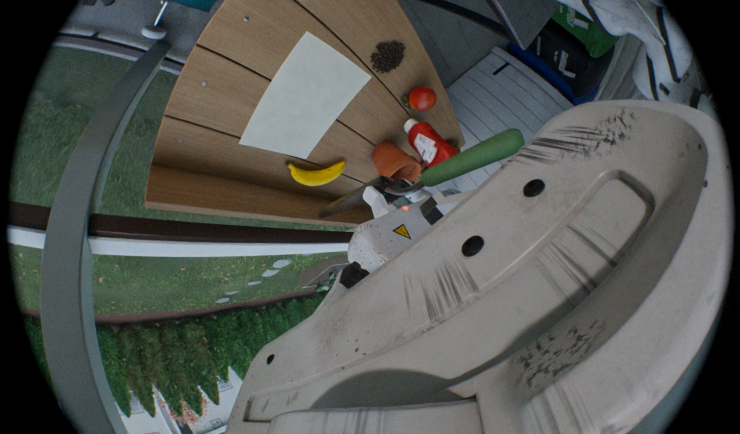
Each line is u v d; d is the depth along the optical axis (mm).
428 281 51
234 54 216
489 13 1022
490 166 1426
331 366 51
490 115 1428
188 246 311
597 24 138
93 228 146
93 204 160
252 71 257
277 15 199
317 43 269
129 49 290
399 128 560
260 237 455
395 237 171
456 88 1579
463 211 61
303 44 260
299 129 407
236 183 417
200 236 333
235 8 157
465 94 1537
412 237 179
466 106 1533
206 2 302
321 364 55
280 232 515
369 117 475
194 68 194
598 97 1104
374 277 74
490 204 53
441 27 1073
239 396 72
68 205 98
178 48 511
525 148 56
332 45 284
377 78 389
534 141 54
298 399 51
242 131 337
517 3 253
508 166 58
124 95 248
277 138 396
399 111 502
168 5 305
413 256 65
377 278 71
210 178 363
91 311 111
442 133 681
